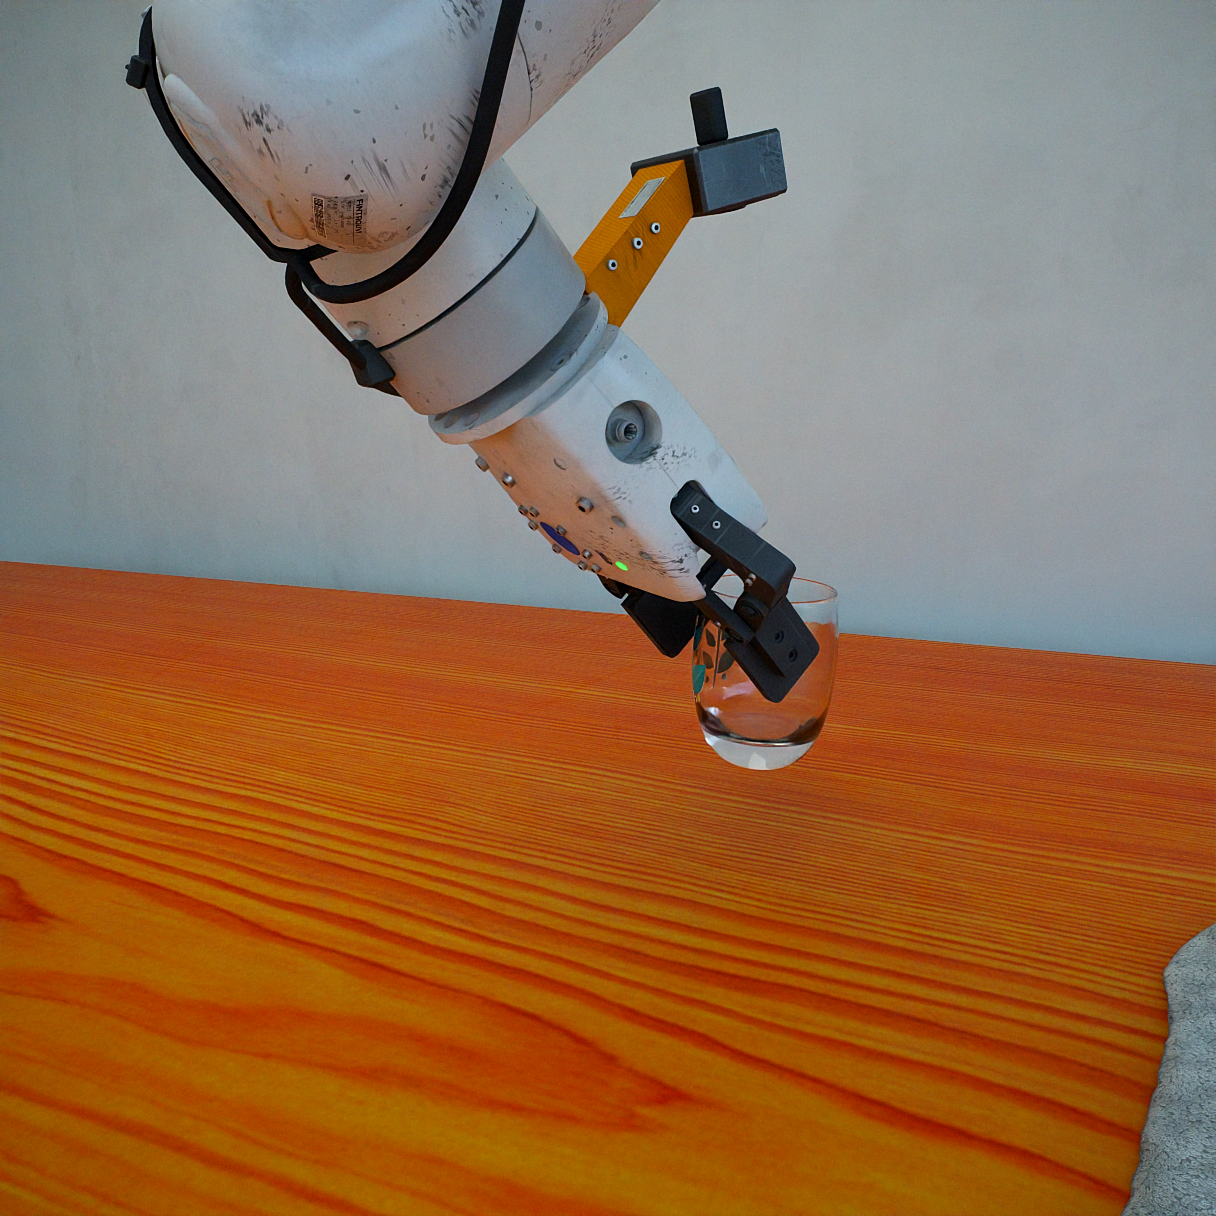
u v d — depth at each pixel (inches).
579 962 15.13
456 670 30.52
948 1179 10.89
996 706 26.46
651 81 35.82
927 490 34.69
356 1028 13.64
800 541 37.05
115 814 20.57
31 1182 11.00
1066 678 28.78
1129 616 32.74
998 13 30.71
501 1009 14.01
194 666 31.37
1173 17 28.81
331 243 9.13
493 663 31.21
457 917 16.45
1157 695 27.13
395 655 32.29
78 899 17.16
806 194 34.34
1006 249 32.02
